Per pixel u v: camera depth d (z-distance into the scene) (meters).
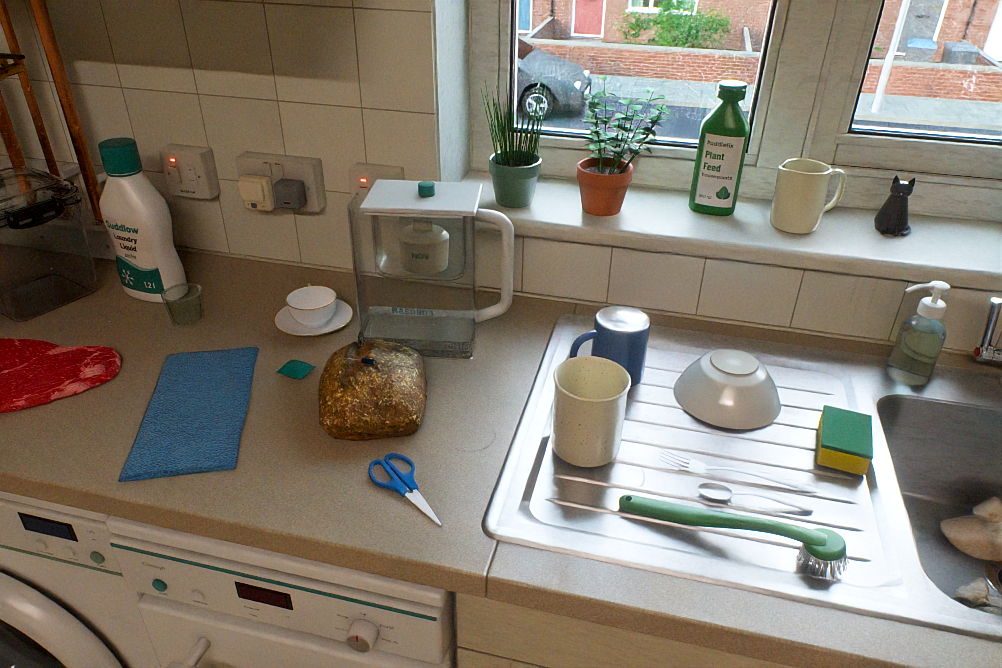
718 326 1.220
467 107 1.328
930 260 1.098
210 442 0.953
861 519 0.864
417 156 1.217
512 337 1.184
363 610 0.872
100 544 0.971
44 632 1.058
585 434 0.897
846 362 1.130
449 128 1.244
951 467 1.093
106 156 1.141
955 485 1.105
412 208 0.995
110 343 1.156
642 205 1.266
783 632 0.729
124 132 1.336
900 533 0.838
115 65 1.270
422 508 0.859
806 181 1.123
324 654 0.950
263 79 1.215
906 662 0.703
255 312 1.241
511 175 1.206
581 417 0.885
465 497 0.881
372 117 1.201
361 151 1.238
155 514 0.873
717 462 0.944
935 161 1.217
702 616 0.744
